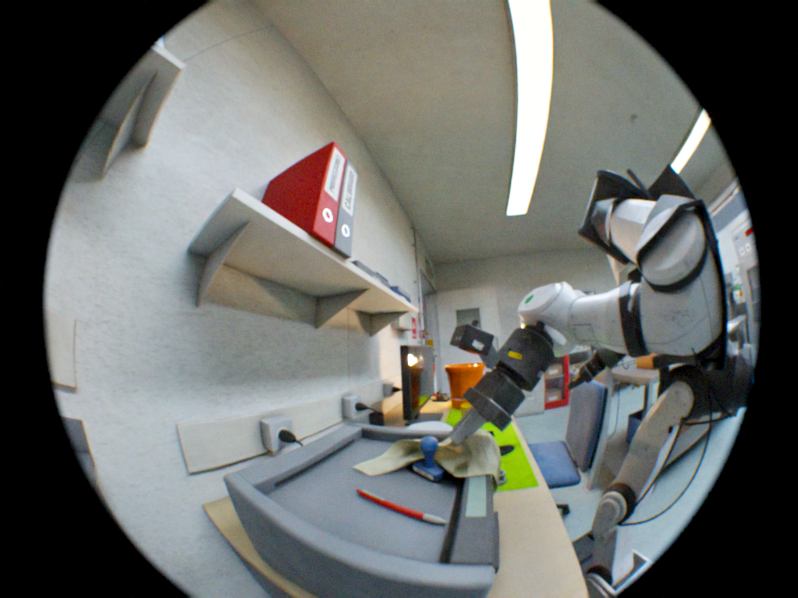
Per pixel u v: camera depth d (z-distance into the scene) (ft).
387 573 0.205
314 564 0.248
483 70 2.086
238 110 1.034
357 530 0.437
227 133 1.032
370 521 0.496
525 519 0.690
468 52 1.717
